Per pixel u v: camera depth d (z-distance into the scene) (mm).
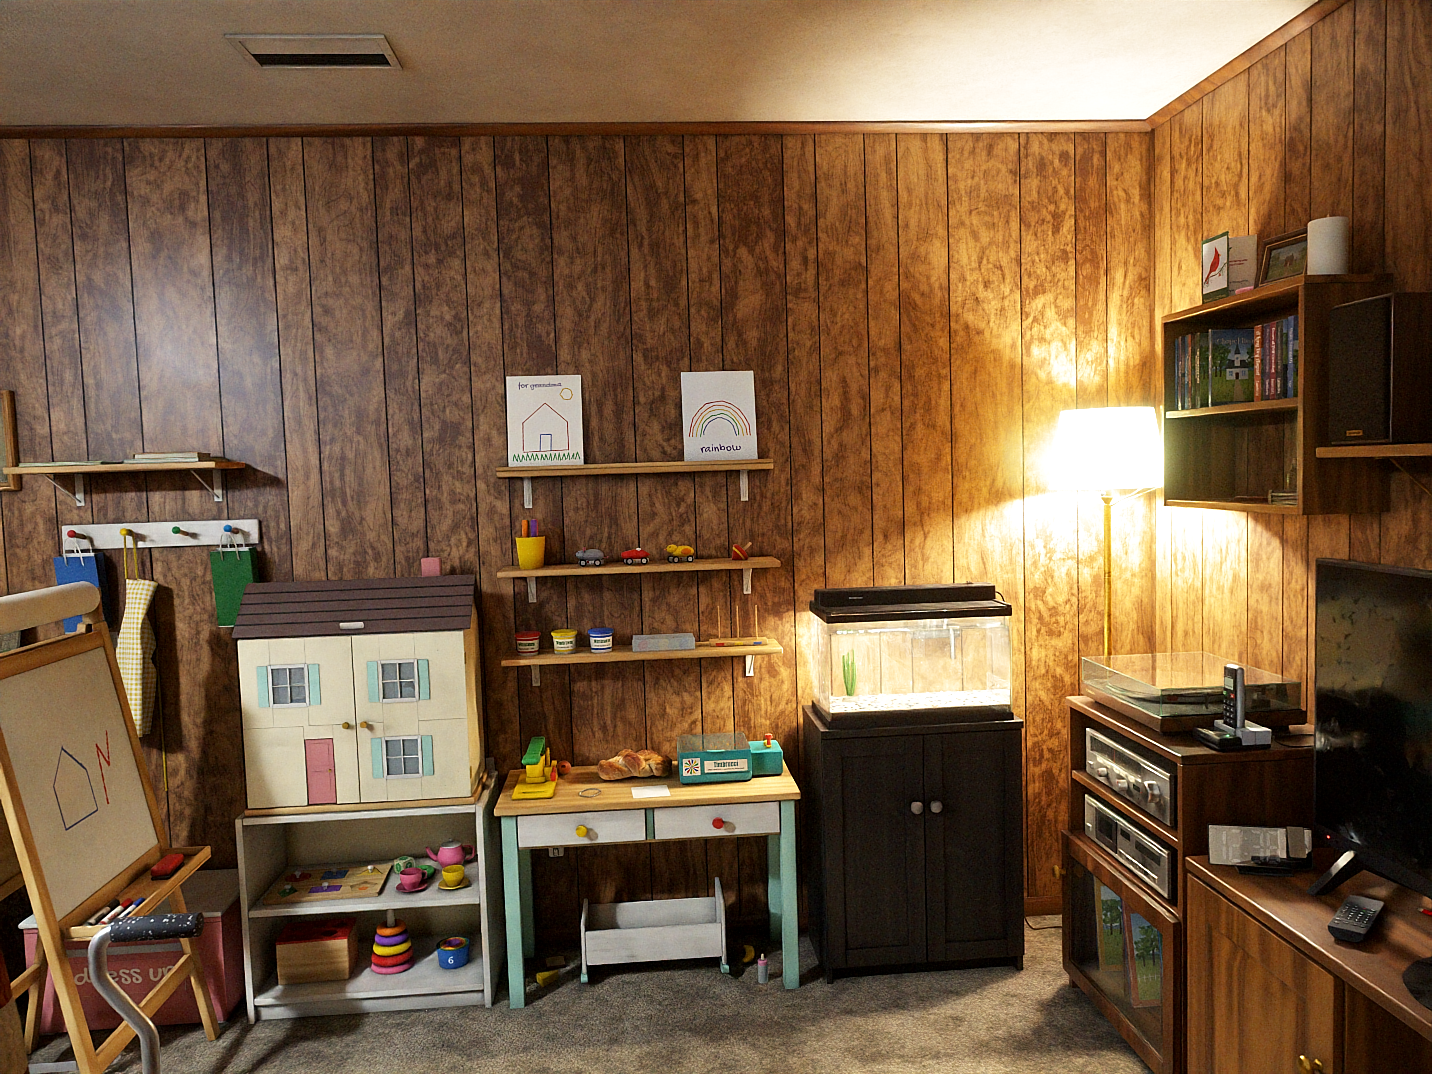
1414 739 1845
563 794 2921
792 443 3192
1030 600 3285
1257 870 2121
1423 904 1951
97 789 2495
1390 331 1973
